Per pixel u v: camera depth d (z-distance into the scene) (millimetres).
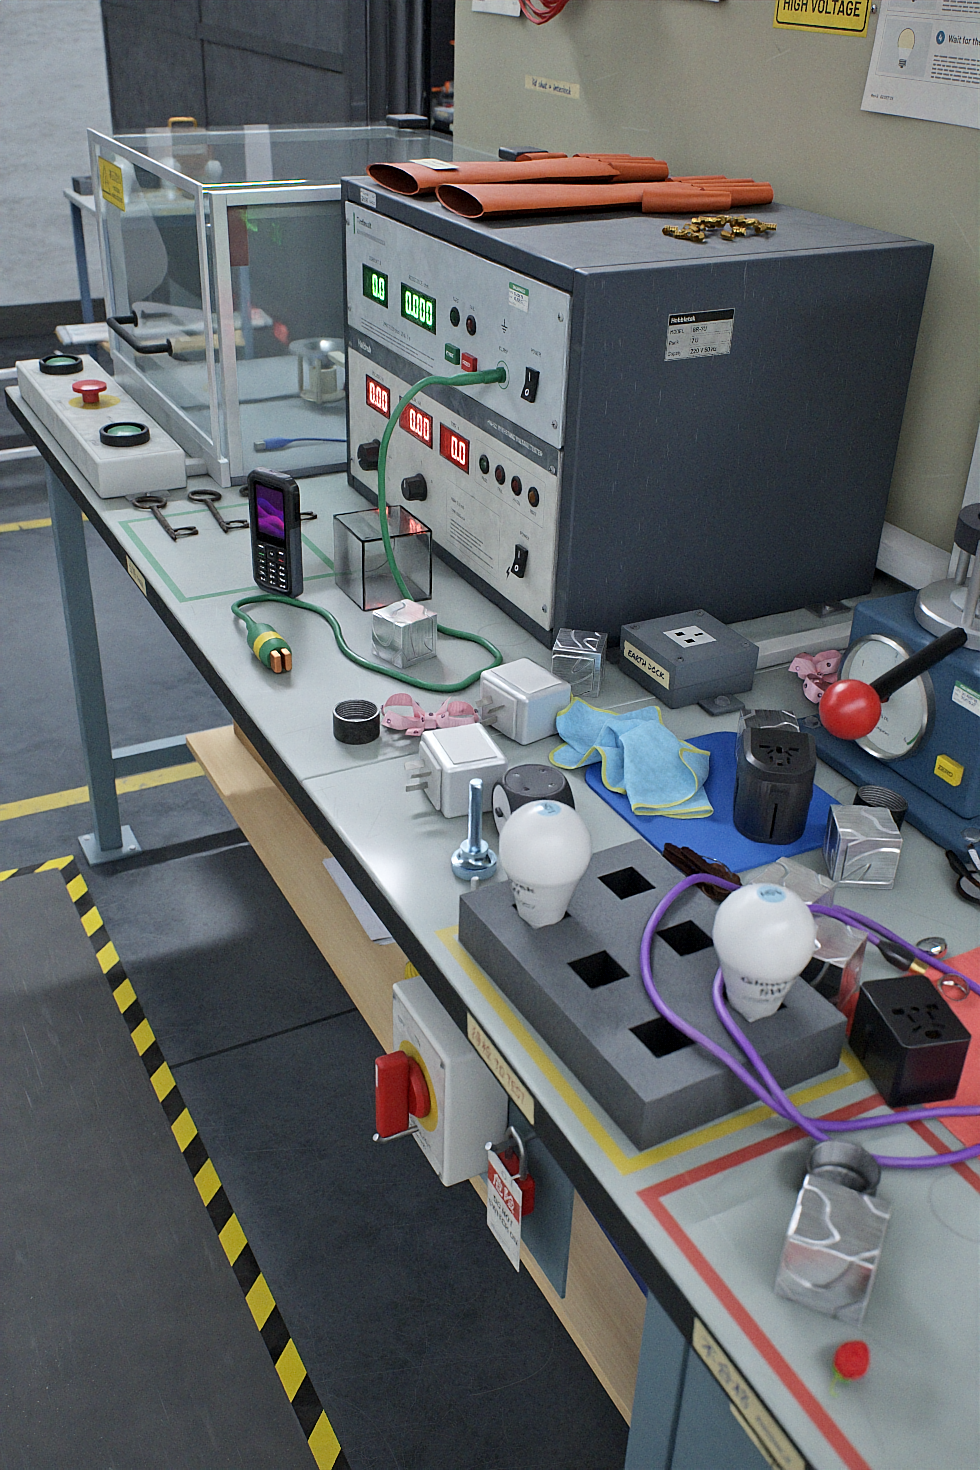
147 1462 1451
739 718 1149
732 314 1223
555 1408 1523
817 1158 771
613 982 856
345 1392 1532
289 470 1725
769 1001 821
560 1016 838
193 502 1650
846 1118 815
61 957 2152
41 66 4962
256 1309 1616
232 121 4009
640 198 1382
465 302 1330
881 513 1424
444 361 1397
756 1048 809
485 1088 1034
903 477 1459
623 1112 795
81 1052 1973
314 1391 1532
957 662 1040
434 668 1297
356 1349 1579
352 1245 1704
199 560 1501
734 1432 742
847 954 876
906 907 996
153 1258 1673
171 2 4266
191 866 2377
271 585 1423
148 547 1528
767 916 794
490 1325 1611
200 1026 2034
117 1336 1579
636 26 1699
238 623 1369
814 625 1402
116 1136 1839
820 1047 833
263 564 1419
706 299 1203
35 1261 1664
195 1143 1836
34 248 5229
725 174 1610
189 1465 1450
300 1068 1965
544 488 1270
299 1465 1453
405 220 1416
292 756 1153
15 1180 1770
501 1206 1030
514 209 1316
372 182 1511
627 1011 834
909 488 1455
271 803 2188
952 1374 671
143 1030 2020
